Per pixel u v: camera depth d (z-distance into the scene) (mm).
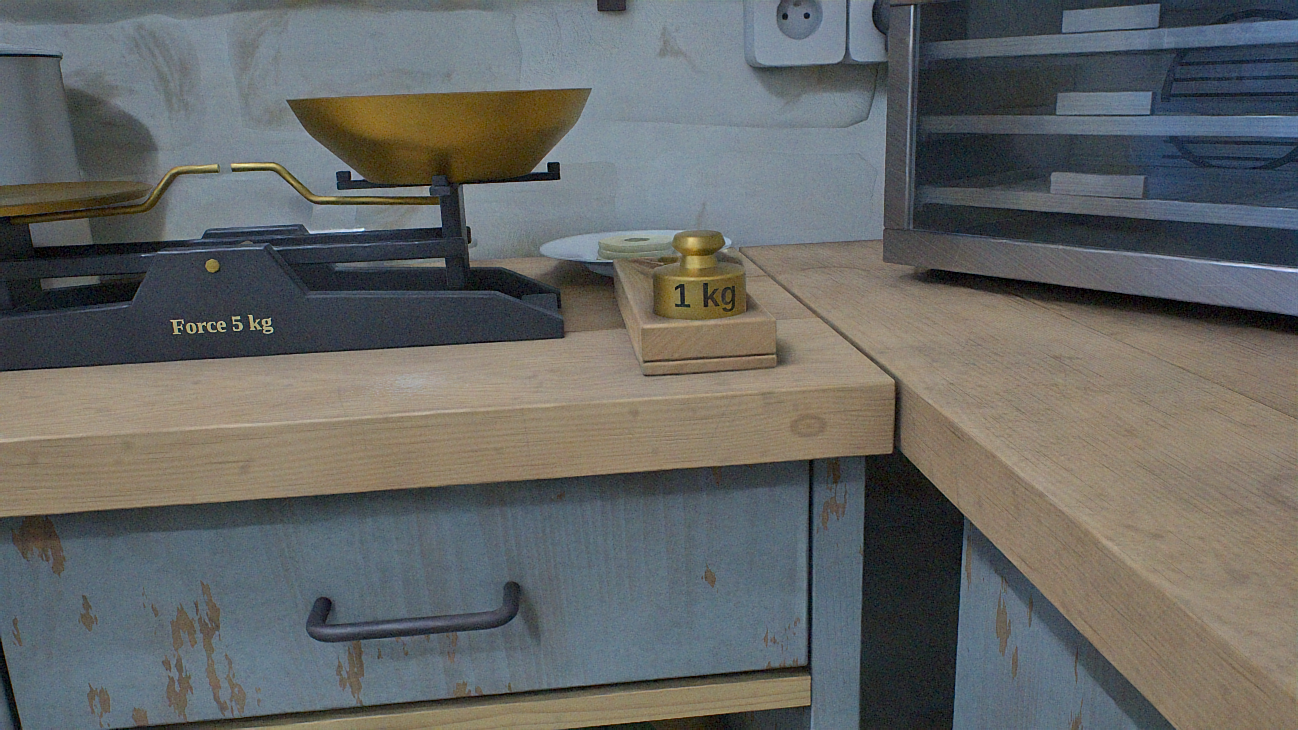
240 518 521
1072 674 416
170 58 849
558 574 548
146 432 476
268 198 888
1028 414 453
